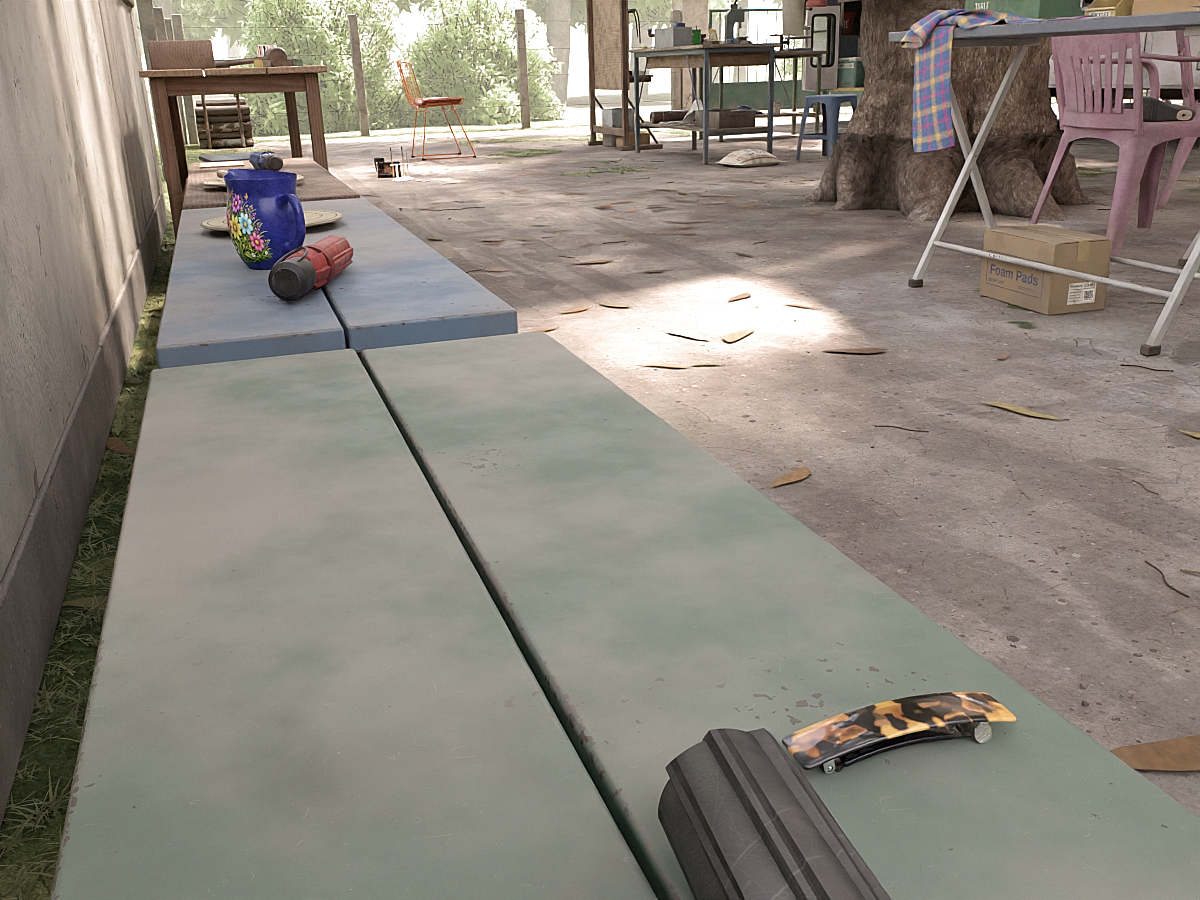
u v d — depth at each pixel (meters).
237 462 0.720
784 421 2.171
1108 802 0.369
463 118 15.367
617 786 0.386
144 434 0.783
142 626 0.507
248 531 0.609
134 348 2.932
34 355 1.561
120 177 3.344
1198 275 2.753
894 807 0.370
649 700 0.437
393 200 6.207
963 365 2.527
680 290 3.469
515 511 0.628
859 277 3.588
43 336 1.652
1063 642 1.324
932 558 1.556
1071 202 5.150
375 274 1.387
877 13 4.989
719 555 0.564
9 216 1.524
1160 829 0.355
